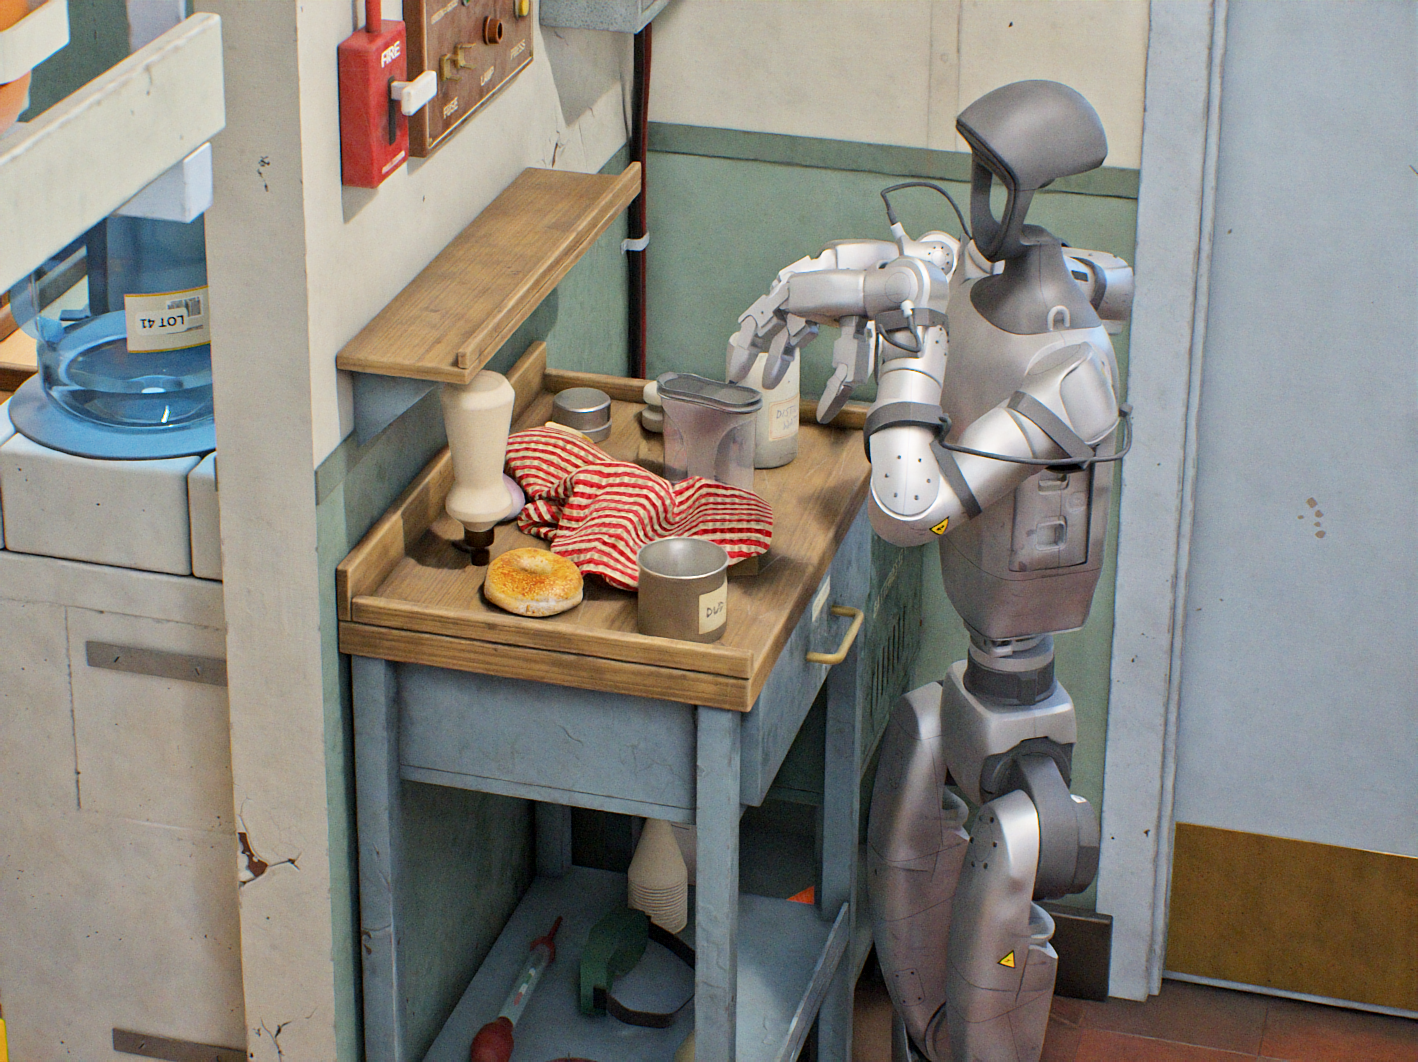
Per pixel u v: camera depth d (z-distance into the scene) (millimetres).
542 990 3537
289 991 3168
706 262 3968
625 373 3954
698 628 2995
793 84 3855
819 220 3907
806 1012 3480
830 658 3193
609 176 3446
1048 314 2972
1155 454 3880
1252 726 4024
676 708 3030
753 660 2981
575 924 3662
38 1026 3409
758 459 3377
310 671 3031
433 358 2963
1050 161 2917
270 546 2995
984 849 3079
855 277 2940
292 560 2993
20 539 3199
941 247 3320
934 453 2852
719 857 3033
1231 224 3805
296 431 2944
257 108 2840
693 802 3061
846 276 2942
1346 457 3866
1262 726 4020
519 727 3087
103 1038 3390
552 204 3361
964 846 3313
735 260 3956
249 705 3064
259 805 3101
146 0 1574
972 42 3774
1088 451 2877
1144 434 3875
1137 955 4126
